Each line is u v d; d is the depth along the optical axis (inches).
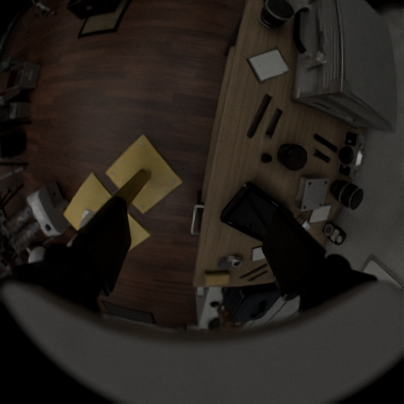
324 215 20.06
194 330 73.57
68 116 34.69
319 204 17.44
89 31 27.39
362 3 6.22
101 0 18.96
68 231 44.13
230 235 18.03
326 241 22.45
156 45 35.47
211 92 42.40
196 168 47.45
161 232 51.14
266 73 13.71
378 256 12.18
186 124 43.62
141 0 28.48
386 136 14.20
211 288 33.56
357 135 15.25
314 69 11.04
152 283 57.75
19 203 33.66
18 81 17.47
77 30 25.43
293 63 13.97
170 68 38.43
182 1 31.77
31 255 5.84
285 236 2.79
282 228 2.94
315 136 16.50
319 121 16.23
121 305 61.05
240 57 13.09
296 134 16.12
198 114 43.46
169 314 67.86
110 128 39.47
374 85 8.85
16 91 15.89
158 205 48.38
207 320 39.50
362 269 13.66
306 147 16.75
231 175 16.04
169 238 52.31
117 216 2.34
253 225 16.72
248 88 14.05
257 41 12.82
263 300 23.95
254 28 12.34
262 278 21.79
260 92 14.33
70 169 39.19
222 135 14.84
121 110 38.86
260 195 15.80
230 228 17.75
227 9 35.12
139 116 40.47
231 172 15.95
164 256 54.21
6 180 27.83
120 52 33.58
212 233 17.53
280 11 9.35
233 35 27.96
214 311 37.76
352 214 18.70
